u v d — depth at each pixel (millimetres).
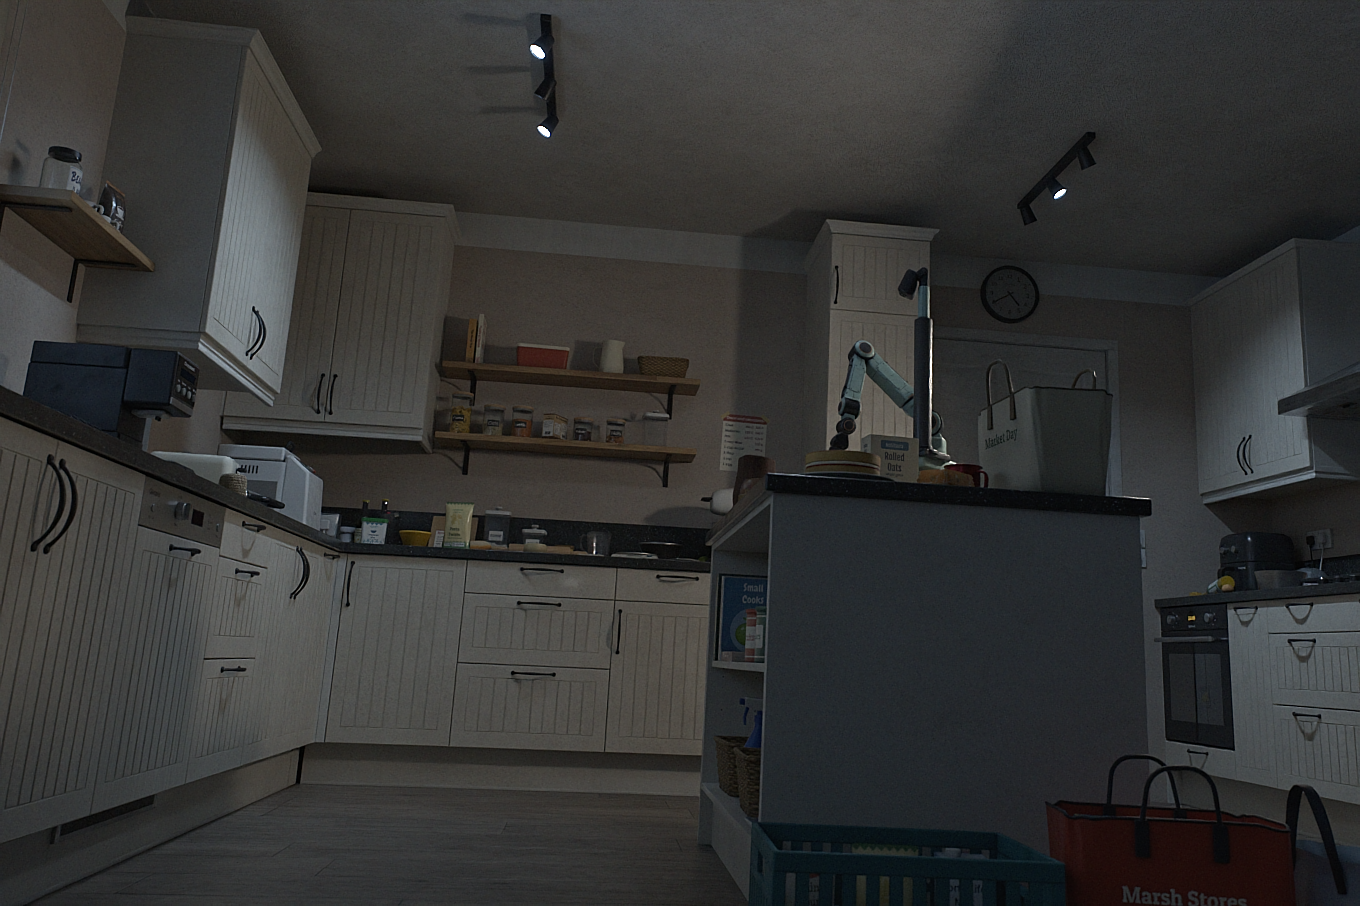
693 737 4691
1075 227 5492
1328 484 5324
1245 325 5483
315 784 4550
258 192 4046
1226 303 5664
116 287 3618
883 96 4320
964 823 2393
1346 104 4227
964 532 2523
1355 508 5198
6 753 2105
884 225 5230
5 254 3146
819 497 2502
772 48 4020
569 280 5656
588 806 4244
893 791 2389
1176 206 5197
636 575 4800
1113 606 2527
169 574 2836
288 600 3962
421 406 5069
